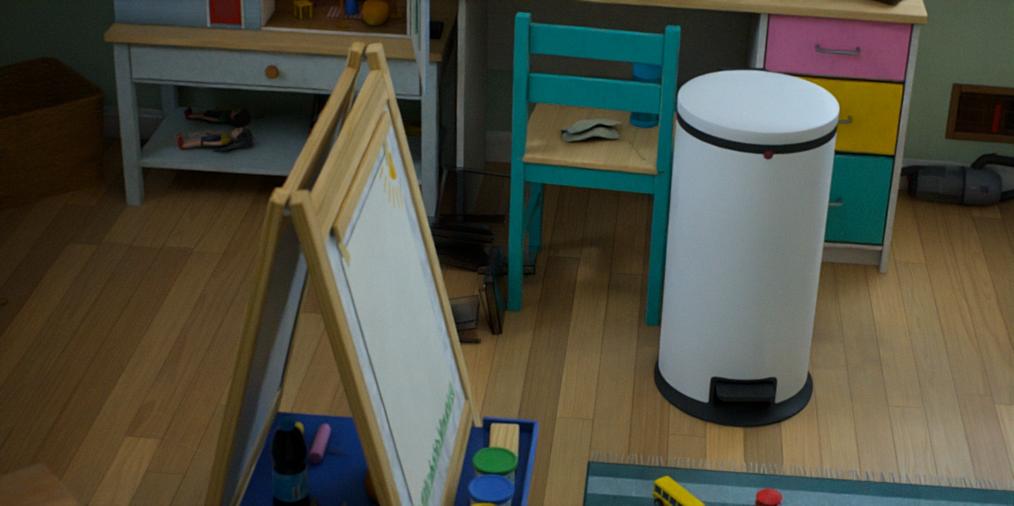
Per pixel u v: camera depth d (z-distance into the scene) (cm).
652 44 382.0
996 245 461.9
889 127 425.4
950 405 388.8
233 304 414.9
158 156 458.0
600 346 405.2
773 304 369.1
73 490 344.7
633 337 409.6
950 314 426.6
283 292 253.4
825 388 393.0
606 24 469.3
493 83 484.6
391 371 247.0
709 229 362.7
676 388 385.9
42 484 190.4
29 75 479.2
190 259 434.2
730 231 360.6
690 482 356.8
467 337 406.1
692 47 470.8
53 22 483.9
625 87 387.7
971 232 468.2
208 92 491.3
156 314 408.9
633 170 396.1
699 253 366.8
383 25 445.2
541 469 359.4
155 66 440.1
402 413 249.7
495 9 469.2
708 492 353.9
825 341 412.0
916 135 483.8
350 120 246.3
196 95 492.0
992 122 479.7
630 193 480.1
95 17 482.4
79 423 366.2
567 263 441.4
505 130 491.2
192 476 351.2
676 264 374.3
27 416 367.6
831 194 435.1
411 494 248.3
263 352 248.7
